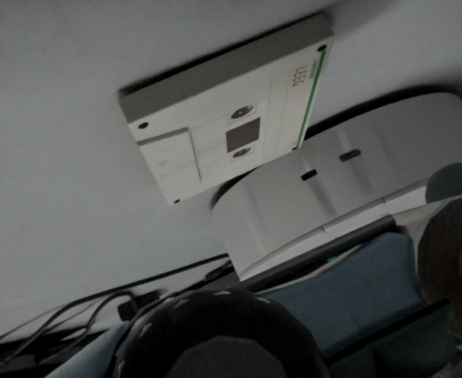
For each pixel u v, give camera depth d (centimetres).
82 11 13.0
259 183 28.7
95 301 48.2
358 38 20.5
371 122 27.3
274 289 7.4
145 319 6.3
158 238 36.4
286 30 17.4
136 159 22.6
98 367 6.3
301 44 17.3
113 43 14.7
